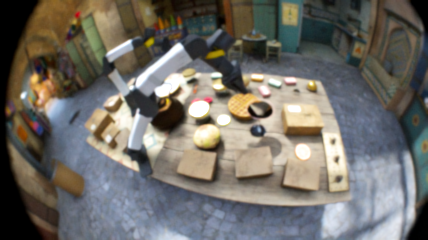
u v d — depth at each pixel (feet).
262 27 7.715
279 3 6.649
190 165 1.651
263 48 8.919
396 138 3.152
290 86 2.774
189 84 3.240
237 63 1.523
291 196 1.414
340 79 6.777
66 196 3.128
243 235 2.862
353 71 7.375
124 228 2.884
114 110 3.003
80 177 3.845
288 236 2.587
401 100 3.286
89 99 9.795
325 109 2.232
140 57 10.420
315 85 2.497
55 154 5.299
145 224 3.117
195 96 2.903
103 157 5.011
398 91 3.146
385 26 2.935
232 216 3.293
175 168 1.877
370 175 2.868
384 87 4.416
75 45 8.464
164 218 3.320
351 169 3.353
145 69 10.739
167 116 2.200
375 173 2.800
